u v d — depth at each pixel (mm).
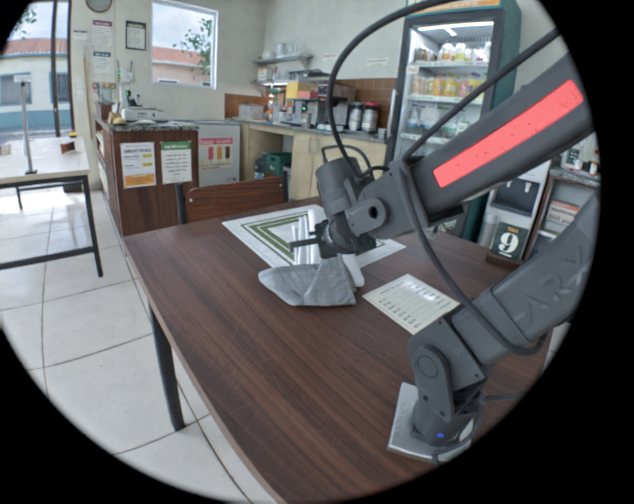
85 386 938
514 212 1659
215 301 468
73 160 1632
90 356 1084
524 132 168
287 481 217
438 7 1626
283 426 274
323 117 3107
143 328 1293
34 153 1782
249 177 3893
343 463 236
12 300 1290
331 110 246
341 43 3044
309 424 277
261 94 4374
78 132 2966
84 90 2892
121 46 3005
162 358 735
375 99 2803
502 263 627
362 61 2867
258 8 3941
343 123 2948
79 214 2510
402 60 1887
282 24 3779
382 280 562
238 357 361
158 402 941
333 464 235
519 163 173
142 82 3267
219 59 3800
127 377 1022
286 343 391
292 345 388
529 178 1591
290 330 417
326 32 3189
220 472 726
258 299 482
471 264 638
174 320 415
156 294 470
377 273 586
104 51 2909
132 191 1818
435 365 222
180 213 818
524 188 1700
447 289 537
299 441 258
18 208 2486
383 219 270
